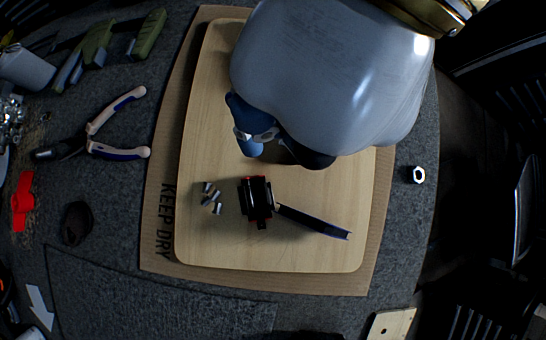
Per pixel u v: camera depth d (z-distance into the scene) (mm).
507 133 1383
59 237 287
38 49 220
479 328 720
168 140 298
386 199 348
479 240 1389
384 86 51
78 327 299
